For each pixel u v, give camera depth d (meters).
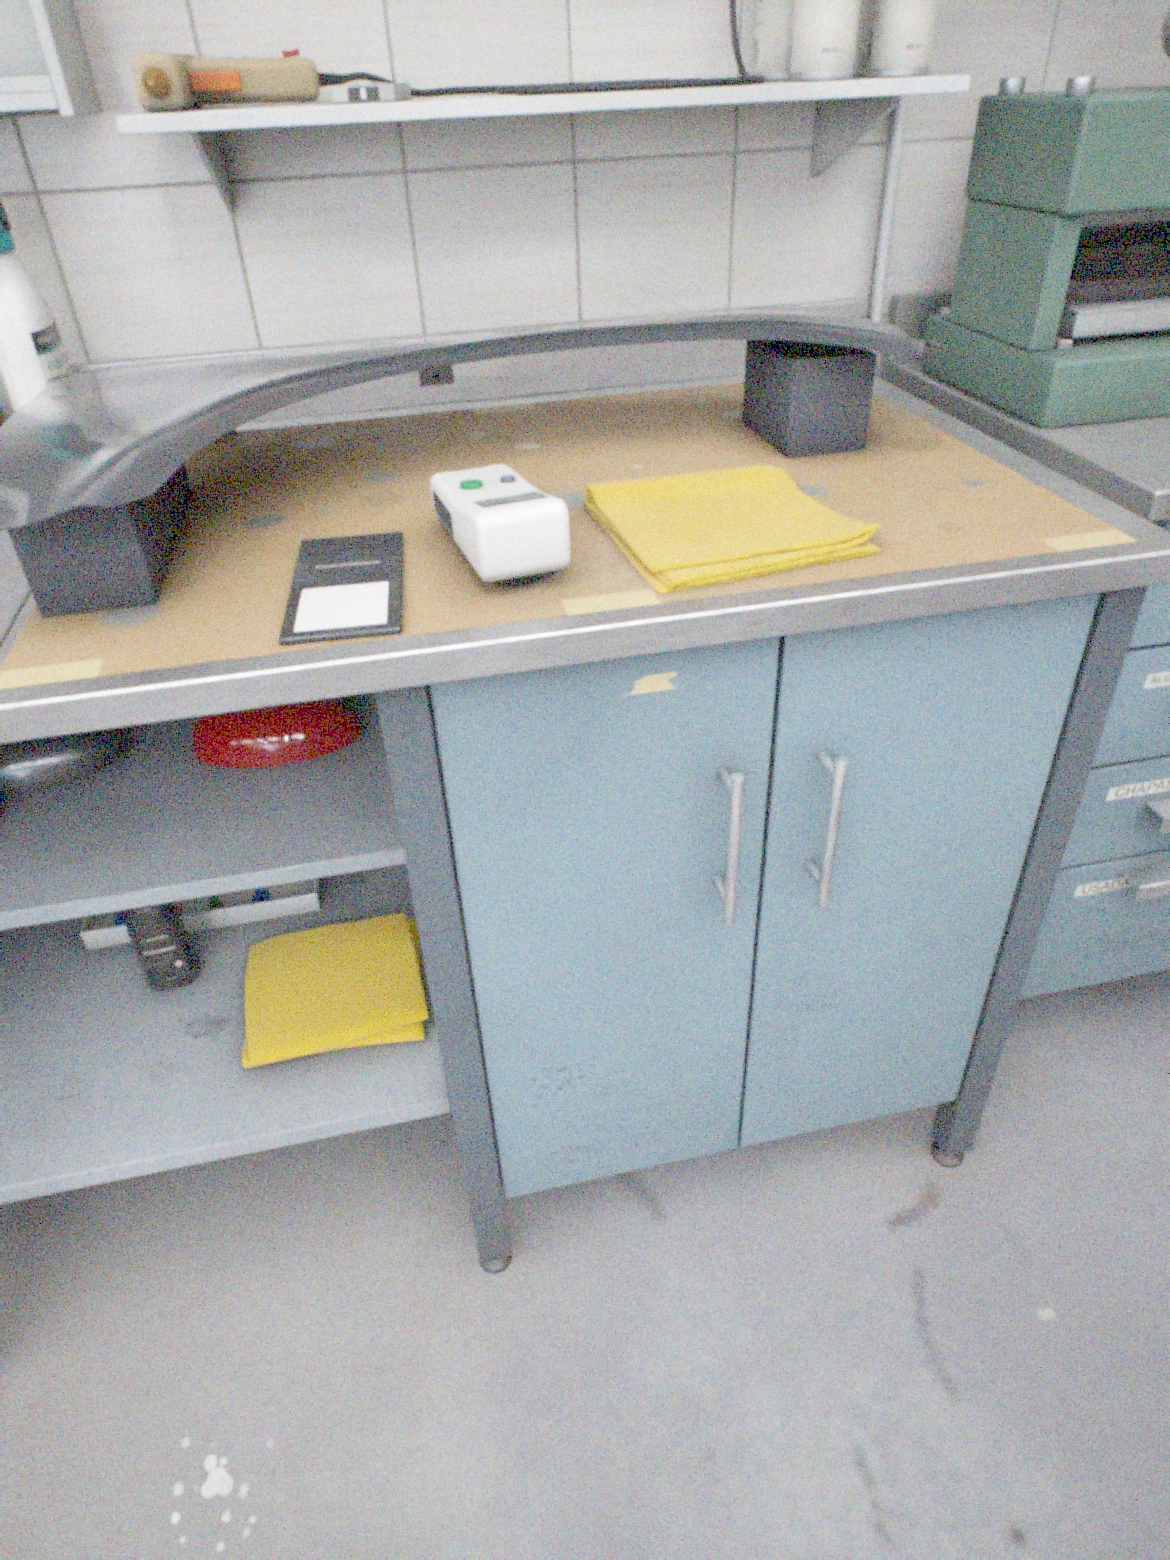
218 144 1.075
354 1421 1.129
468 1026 0.998
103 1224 1.336
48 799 1.106
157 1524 1.055
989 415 1.157
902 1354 1.166
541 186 1.186
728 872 0.904
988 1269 1.244
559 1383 1.154
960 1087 1.266
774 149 1.219
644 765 0.868
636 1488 1.066
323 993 1.184
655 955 1.006
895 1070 1.210
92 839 1.044
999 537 0.851
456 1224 1.318
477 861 0.888
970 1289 1.225
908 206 1.288
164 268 1.152
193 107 0.982
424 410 1.240
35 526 0.748
